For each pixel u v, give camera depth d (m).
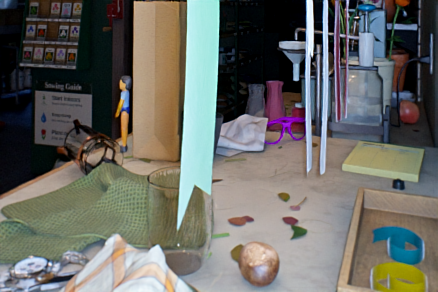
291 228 0.732
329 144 1.183
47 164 3.837
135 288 0.402
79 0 3.666
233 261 0.643
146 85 1.055
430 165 1.040
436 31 1.459
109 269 0.458
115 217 0.742
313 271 0.622
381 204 0.785
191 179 0.222
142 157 1.057
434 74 1.617
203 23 0.226
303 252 0.668
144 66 1.056
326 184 0.920
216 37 0.240
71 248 0.647
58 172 0.974
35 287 0.577
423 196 0.768
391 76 1.575
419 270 0.576
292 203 0.830
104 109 3.677
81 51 3.602
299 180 0.938
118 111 1.095
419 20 2.415
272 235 0.715
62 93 3.788
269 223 0.754
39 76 3.859
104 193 0.790
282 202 0.834
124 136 1.100
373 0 1.729
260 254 0.590
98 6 3.690
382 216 0.762
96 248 0.675
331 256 0.659
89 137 0.933
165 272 0.426
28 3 3.798
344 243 0.695
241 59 6.373
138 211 0.745
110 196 0.779
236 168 1.002
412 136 1.694
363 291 0.513
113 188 0.784
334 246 0.686
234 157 1.074
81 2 3.661
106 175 0.857
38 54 3.688
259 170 0.992
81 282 0.473
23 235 0.700
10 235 0.701
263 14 7.034
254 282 0.578
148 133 1.054
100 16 3.685
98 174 0.903
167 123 1.043
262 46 7.040
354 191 0.888
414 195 0.772
